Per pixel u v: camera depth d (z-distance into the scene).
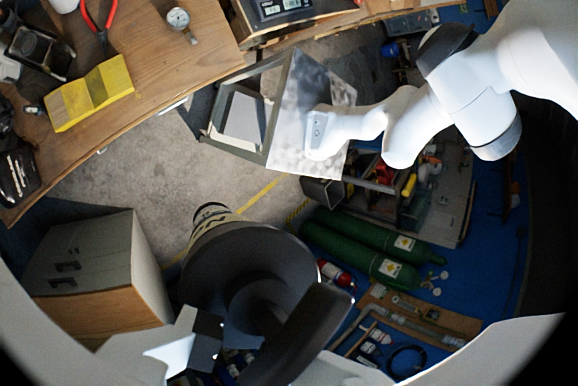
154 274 0.944
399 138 0.437
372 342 0.825
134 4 0.390
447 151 2.157
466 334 0.398
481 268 0.766
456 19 2.076
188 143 1.367
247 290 0.054
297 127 0.702
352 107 0.630
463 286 0.770
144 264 0.828
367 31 2.679
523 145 1.223
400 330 0.793
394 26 2.807
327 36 2.128
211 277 0.059
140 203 1.172
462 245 1.081
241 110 1.241
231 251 0.065
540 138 1.069
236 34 0.627
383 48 2.898
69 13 0.280
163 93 0.474
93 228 0.841
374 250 1.431
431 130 0.359
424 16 2.277
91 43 0.341
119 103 0.408
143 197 1.186
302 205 2.060
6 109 0.166
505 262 0.604
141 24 0.414
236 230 0.070
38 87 0.259
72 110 0.296
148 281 0.738
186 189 1.371
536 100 1.241
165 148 1.273
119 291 0.460
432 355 0.446
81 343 0.255
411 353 0.568
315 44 2.019
